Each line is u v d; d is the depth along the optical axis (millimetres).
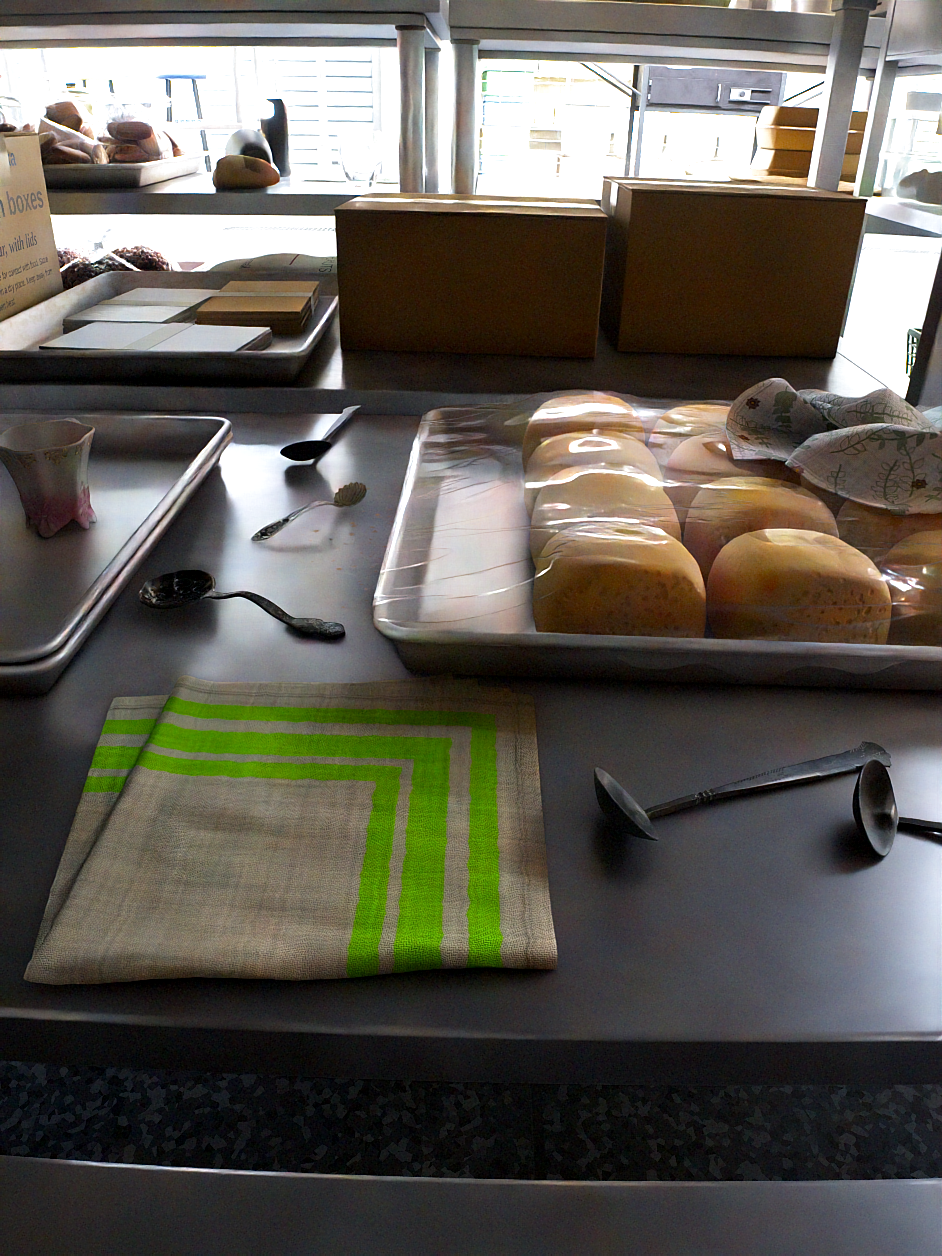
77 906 345
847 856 391
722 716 481
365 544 657
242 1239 250
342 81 5741
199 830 390
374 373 1037
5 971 327
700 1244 251
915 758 452
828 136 1263
